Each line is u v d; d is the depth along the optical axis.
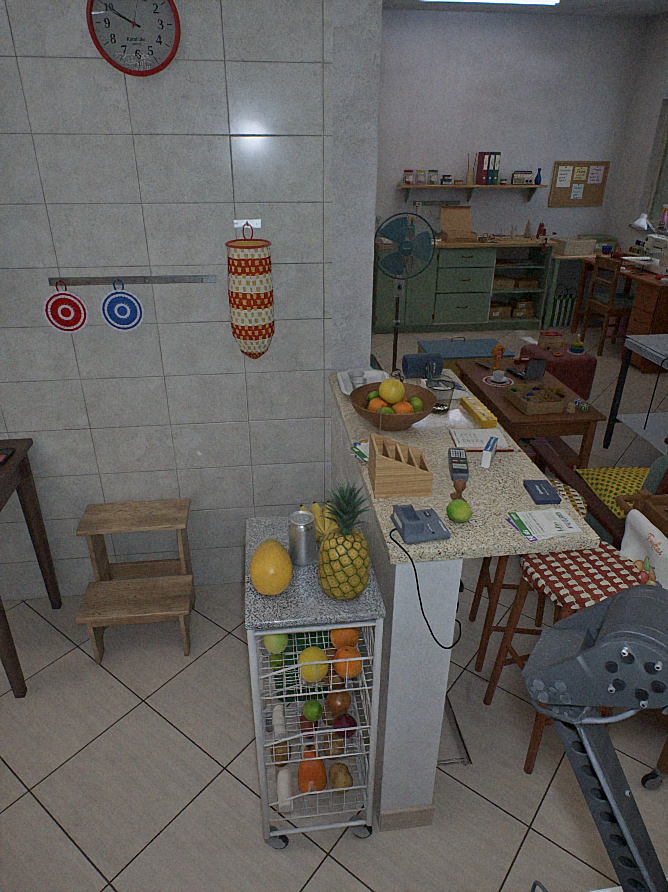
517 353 5.673
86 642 2.382
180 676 2.233
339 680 1.720
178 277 2.075
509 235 6.376
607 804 0.566
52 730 2.026
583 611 0.563
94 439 2.309
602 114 6.012
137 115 1.847
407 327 6.237
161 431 2.329
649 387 4.901
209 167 1.936
